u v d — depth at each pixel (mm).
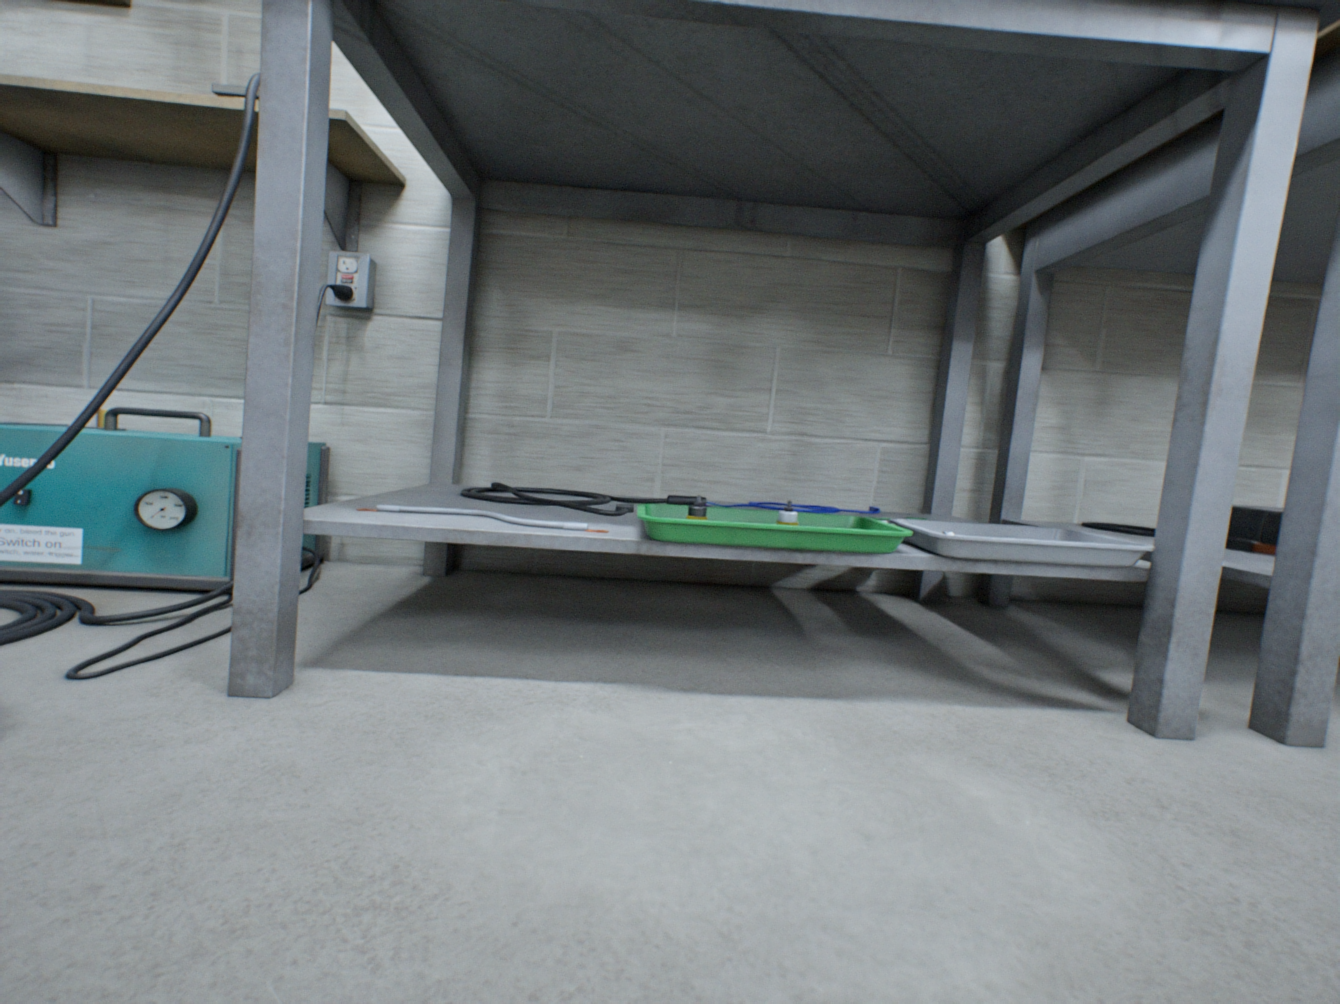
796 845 428
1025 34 588
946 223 1151
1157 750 614
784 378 1224
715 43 695
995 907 382
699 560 1243
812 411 1231
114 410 1015
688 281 1204
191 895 352
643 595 1112
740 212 1134
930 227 1150
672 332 1208
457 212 1104
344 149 1030
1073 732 643
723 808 467
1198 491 624
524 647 797
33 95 934
